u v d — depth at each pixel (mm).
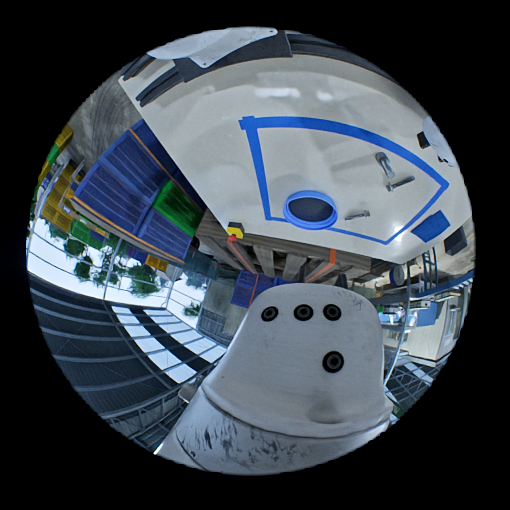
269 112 174
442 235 149
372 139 135
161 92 99
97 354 1180
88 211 401
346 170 238
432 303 1124
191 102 158
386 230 343
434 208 128
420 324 1144
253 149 273
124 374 1360
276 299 54
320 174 283
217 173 381
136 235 821
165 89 94
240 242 869
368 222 358
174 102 150
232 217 633
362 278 2466
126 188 627
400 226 286
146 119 179
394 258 465
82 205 348
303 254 759
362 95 63
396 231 316
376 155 158
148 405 963
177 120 203
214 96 148
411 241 303
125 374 1385
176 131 236
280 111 166
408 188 165
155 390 1543
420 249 297
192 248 2374
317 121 161
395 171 159
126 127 657
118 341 2292
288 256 803
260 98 146
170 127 221
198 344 5155
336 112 126
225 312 6301
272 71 84
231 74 97
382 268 1776
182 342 4666
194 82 108
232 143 267
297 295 51
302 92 114
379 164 162
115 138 752
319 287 52
